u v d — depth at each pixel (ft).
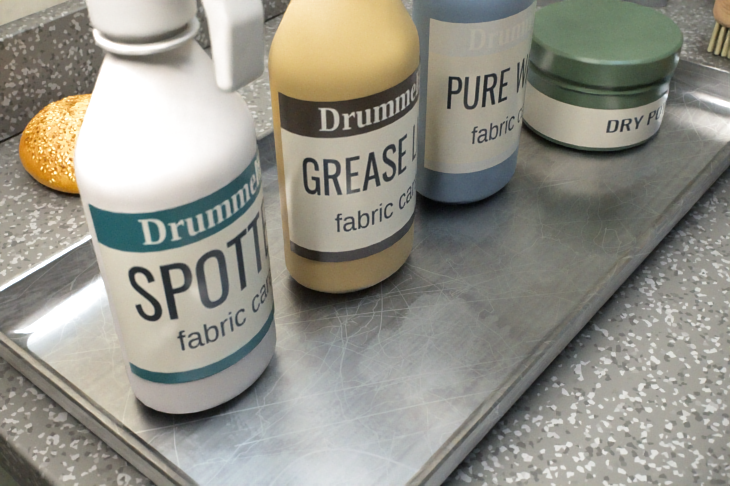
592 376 1.162
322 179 1.131
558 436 1.085
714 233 1.400
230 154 0.915
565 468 1.047
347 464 1.042
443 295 1.276
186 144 0.876
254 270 1.030
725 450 1.063
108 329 1.233
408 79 1.107
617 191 1.474
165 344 1.004
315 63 1.039
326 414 1.103
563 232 1.388
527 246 1.362
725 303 1.269
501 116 1.349
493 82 1.298
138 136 0.858
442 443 1.063
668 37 1.518
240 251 0.988
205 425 1.093
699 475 1.035
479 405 1.109
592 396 1.135
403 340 1.204
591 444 1.074
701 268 1.332
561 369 1.173
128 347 1.029
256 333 1.081
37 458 1.074
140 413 1.110
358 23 1.034
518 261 1.334
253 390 1.137
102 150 0.867
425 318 1.238
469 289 1.285
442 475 0.987
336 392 1.132
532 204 1.449
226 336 1.034
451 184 1.403
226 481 1.026
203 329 1.006
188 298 0.969
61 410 1.134
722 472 1.038
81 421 1.084
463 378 1.147
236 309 1.025
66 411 1.132
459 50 1.254
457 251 1.356
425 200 1.464
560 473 1.041
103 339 1.217
